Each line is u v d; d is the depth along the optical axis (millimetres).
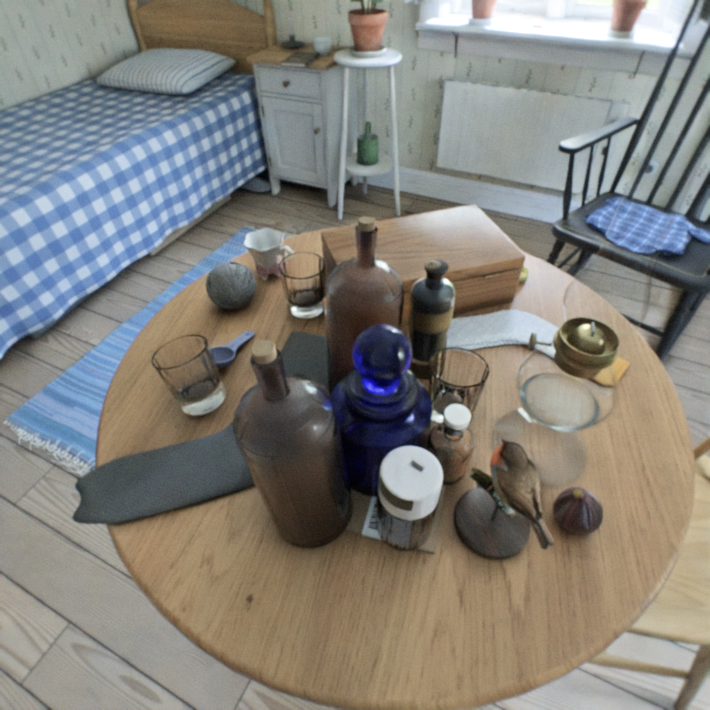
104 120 2032
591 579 461
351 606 448
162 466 550
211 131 2113
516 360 673
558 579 462
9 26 2087
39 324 1626
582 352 420
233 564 478
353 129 2439
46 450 1449
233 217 2440
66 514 1300
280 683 406
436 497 419
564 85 1956
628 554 477
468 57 2046
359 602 451
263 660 417
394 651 421
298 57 2022
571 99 1915
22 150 1826
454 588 458
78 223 1659
